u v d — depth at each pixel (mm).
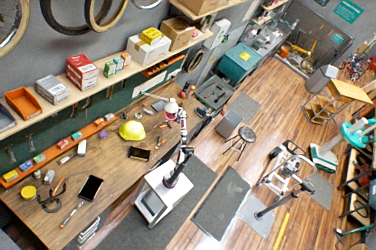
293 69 7343
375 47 10153
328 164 4975
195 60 3710
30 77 1485
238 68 4536
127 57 1861
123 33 1923
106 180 2301
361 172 4824
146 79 2762
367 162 5405
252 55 4909
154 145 2740
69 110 1996
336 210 4497
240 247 3371
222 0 2331
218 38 3501
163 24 2211
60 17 1371
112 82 1803
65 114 1990
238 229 3523
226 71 4700
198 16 2070
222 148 4363
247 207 3801
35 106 1450
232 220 3569
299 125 5722
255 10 4670
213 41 3601
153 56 2075
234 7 3597
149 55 2005
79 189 2163
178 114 2510
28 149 1907
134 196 2984
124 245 2848
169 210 3153
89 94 1664
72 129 2231
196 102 3456
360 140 4378
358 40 6870
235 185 3968
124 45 2040
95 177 2244
